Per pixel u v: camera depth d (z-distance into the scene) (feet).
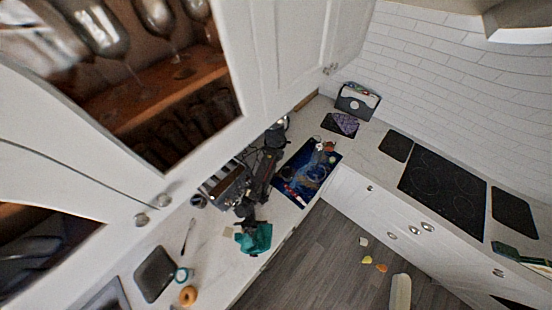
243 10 1.040
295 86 2.148
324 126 4.163
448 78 2.548
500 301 2.623
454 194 2.831
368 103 3.850
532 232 2.281
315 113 4.498
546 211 2.467
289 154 3.730
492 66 2.018
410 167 3.277
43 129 0.597
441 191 2.899
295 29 1.567
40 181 0.669
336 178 4.166
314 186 3.221
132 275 2.452
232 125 1.665
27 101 0.527
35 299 0.918
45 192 0.704
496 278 2.385
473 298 3.186
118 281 2.369
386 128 4.001
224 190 2.645
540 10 1.056
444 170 3.158
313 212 5.791
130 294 2.280
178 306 2.193
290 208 3.003
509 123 2.253
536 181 2.444
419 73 2.861
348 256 4.875
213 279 2.406
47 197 0.720
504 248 2.122
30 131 0.569
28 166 0.613
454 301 3.787
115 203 1.082
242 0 0.989
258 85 1.607
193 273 2.408
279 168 3.530
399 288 4.167
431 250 3.279
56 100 0.587
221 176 2.804
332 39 2.179
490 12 1.593
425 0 2.088
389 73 3.281
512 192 2.717
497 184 2.849
